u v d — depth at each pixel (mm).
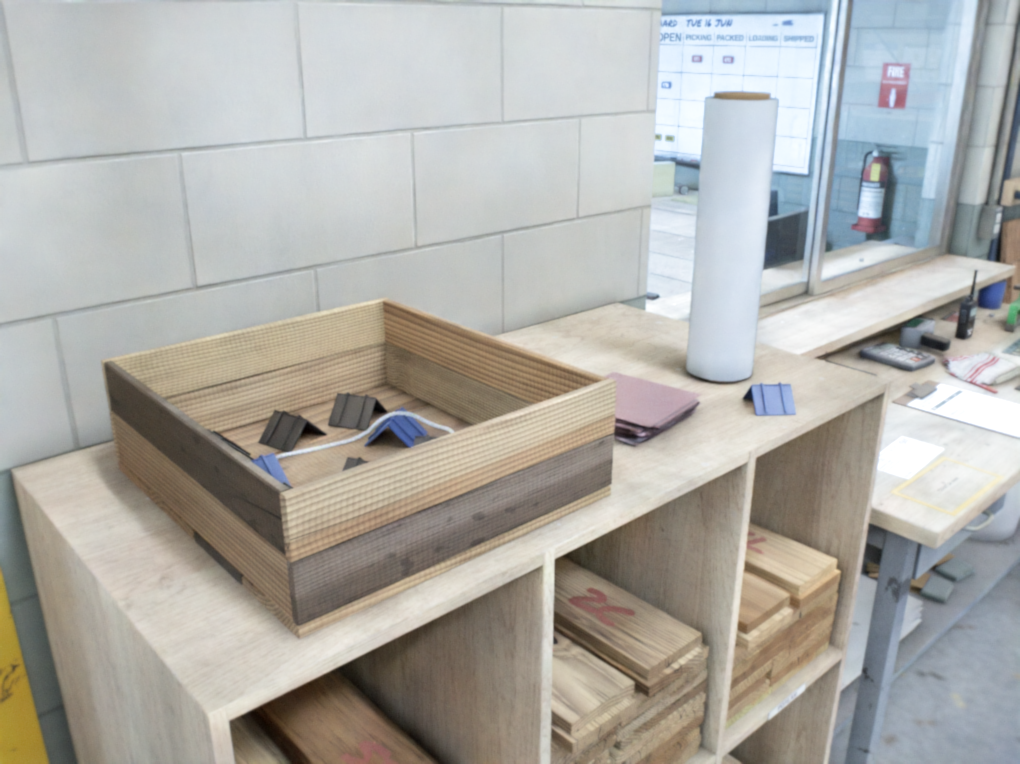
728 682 1449
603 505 1145
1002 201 3301
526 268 1793
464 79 1572
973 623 2901
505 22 1597
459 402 1352
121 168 1229
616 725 1302
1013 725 2463
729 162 1408
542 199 1772
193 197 1308
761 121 1385
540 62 1676
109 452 1286
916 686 2620
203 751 828
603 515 1121
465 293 1704
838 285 2820
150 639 887
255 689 820
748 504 1334
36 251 1184
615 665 1346
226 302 1386
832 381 1552
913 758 2355
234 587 973
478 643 1196
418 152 1549
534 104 1693
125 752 1106
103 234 1237
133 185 1246
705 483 1373
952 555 2859
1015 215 3476
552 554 1053
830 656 1732
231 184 1341
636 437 1320
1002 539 2987
